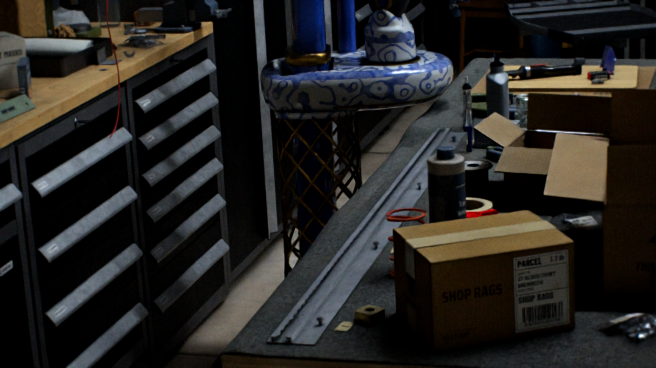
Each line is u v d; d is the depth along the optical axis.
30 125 3.684
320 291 2.844
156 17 4.725
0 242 3.584
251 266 5.456
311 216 4.219
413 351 2.550
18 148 3.654
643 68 4.539
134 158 4.320
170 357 4.675
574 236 3.083
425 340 2.569
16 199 3.594
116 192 4.213
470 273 2.519
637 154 2.708
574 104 3.425
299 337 2.629
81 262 4.013
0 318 3.596
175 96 4.603
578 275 2.862
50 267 3.840
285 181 4.161
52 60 4.122
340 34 4.287
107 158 4.149
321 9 4.086
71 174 3.876
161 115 4.503
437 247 2.565
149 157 4.427
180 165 4.582
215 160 4.919
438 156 2.902
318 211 4.164
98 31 4.689
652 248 2.710
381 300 2.790
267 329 2.681
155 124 4.461
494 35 8.550
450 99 4.301
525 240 2.575
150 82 4.416
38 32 4.566
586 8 5.914
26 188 3.700
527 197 3.343
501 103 3.875
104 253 4.150
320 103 4.076
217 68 4.938
